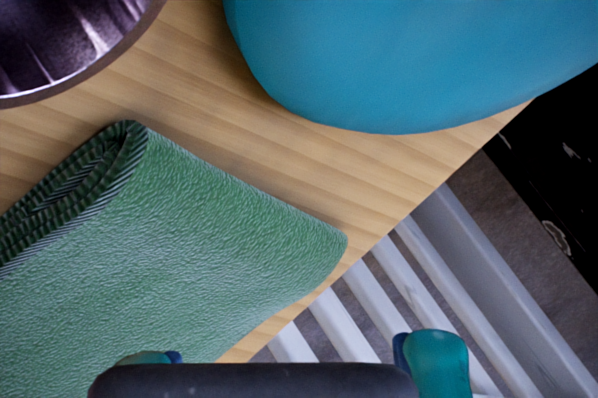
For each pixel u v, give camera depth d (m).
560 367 1.224
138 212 0.401
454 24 0.399
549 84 0.463
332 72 0.387
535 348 1.239
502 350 1.221
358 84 0.397
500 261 1.297
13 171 0.384
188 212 0.420
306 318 2.237
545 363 1.232
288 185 0.469
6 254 0.393
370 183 0.498
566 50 0.447
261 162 0.448
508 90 0.448
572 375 1.218
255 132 0.433
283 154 0.452
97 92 0.376
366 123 0.422
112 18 0.289
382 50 0.390
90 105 0.379
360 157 0.480
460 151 0.516
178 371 0.101
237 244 0.450
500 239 2.407
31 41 0.291
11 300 0.410
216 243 0.443
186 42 0.380
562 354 1.229
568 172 1.311
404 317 2.449
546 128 1.329
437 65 0.412
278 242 0.467
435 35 0.398
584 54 0.456
